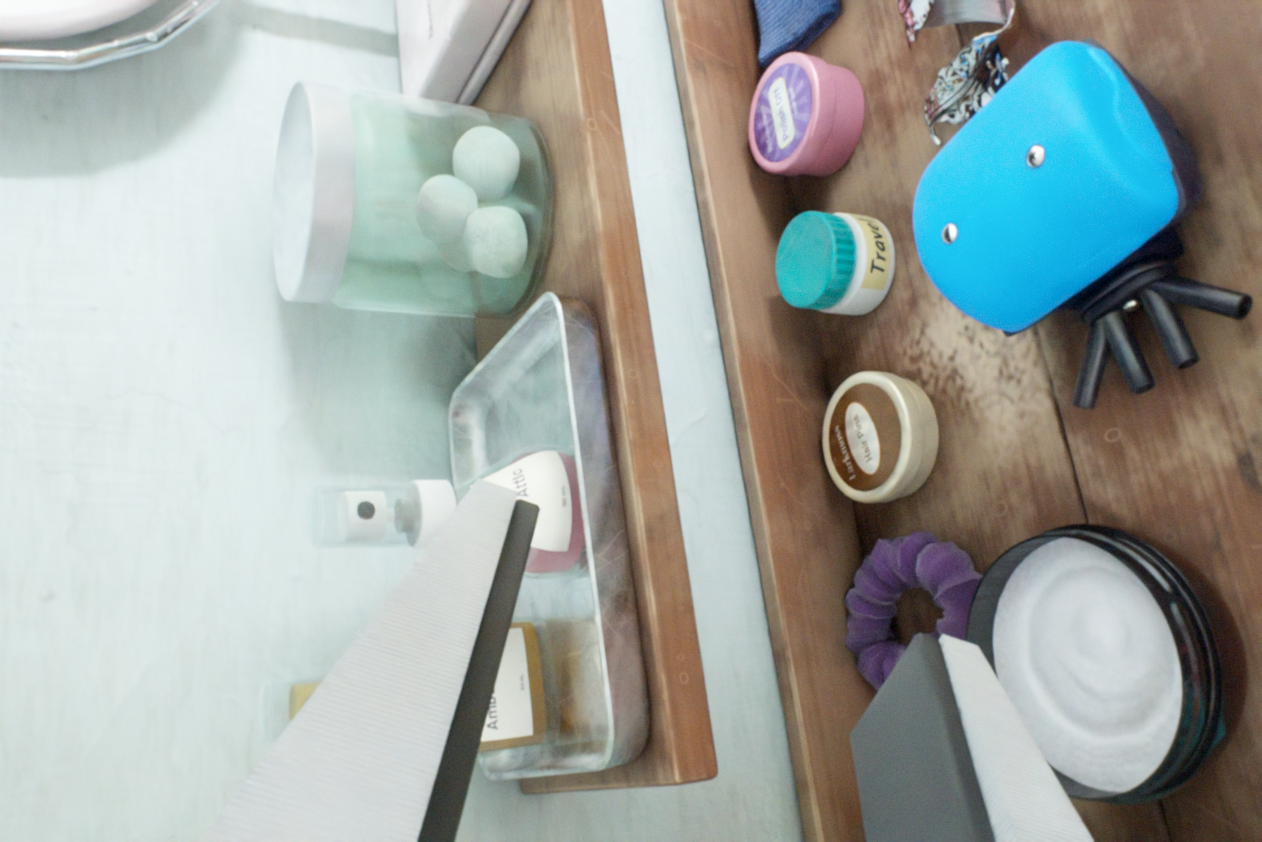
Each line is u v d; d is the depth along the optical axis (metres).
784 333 0.579
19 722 0.373
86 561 0.399
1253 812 0.373
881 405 0.515
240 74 0.492
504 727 0.389
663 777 0.340
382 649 0.058
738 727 0.507
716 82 0.616
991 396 0.482
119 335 0.430
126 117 0.460
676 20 0.621
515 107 0.464
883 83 0.550
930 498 0.515
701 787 0.488
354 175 0.384
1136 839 0.413
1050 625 0.412
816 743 0.505
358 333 0.479
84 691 0.385
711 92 0.612
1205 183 0.393
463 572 0.067
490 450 0.472
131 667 0.394
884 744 0.081
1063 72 0.372
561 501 0.366
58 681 0.382
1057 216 0.374
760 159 0.588
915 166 0.528
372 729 0.053
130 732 0.388
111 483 0.411
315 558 0.439
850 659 0.530
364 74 0.524
